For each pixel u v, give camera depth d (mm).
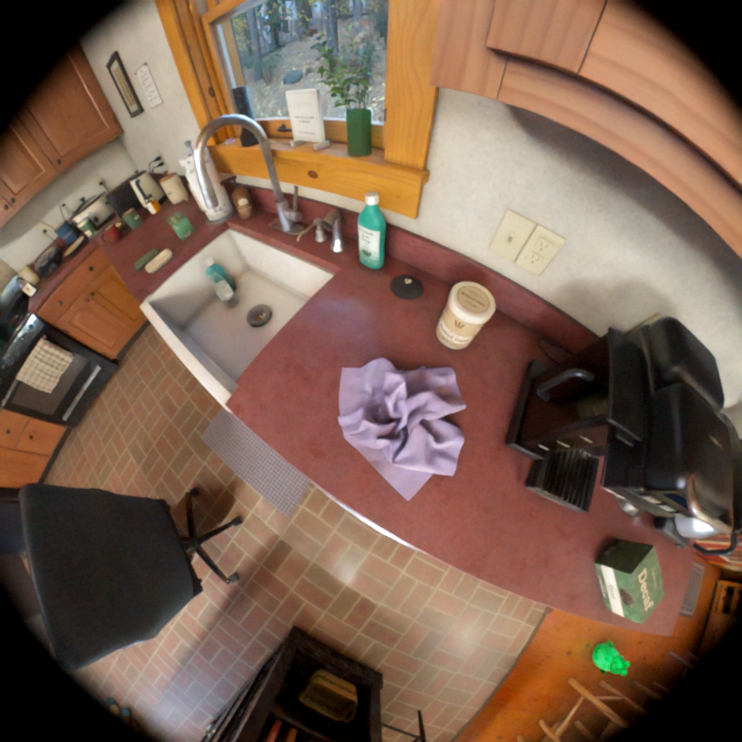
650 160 68
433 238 557
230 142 563
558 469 379
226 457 1205
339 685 560
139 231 800
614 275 337
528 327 574
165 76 352
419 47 198
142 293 620
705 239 165
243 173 661
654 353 223
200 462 1180
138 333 1537
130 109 521
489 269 524
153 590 361
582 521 360
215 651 660
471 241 502
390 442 409
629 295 339
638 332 266
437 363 518
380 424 418
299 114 401
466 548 354
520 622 812
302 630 806
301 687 560
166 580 431
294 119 419
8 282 541
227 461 1196
